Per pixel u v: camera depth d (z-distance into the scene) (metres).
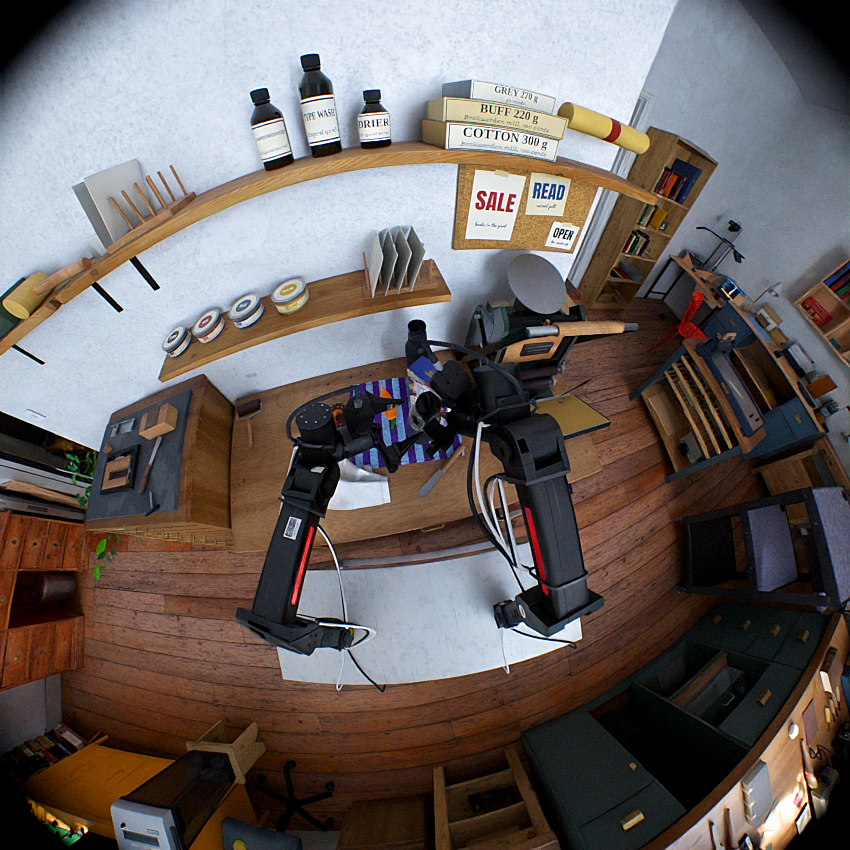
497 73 0.212
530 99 0.197
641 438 1.708
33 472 0.757
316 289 0.569
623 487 1.544
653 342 2.212
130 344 0.469
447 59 0.189
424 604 0.600
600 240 1.792
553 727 0.770
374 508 0.741
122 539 1.205
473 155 0.266
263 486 0.753
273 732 0.779
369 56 0.172
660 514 1.438
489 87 0.181
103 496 0.472
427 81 0.222
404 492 0.763
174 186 0.239
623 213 1.404
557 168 0.285
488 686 1.019
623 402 1.848
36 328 0.246
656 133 0.773
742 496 1.429
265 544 0.672
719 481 1.515
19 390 0.310
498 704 0.955
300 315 0.528
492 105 0.200
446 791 0.579
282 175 0.231
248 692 0.891
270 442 0.819
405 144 0.295
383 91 0.229
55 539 0.813
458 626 0.571
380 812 0.511
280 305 0.502
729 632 0.711
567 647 1.100
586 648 1.082
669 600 1.145
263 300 0.563
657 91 0.567
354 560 1.245
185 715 0.705
